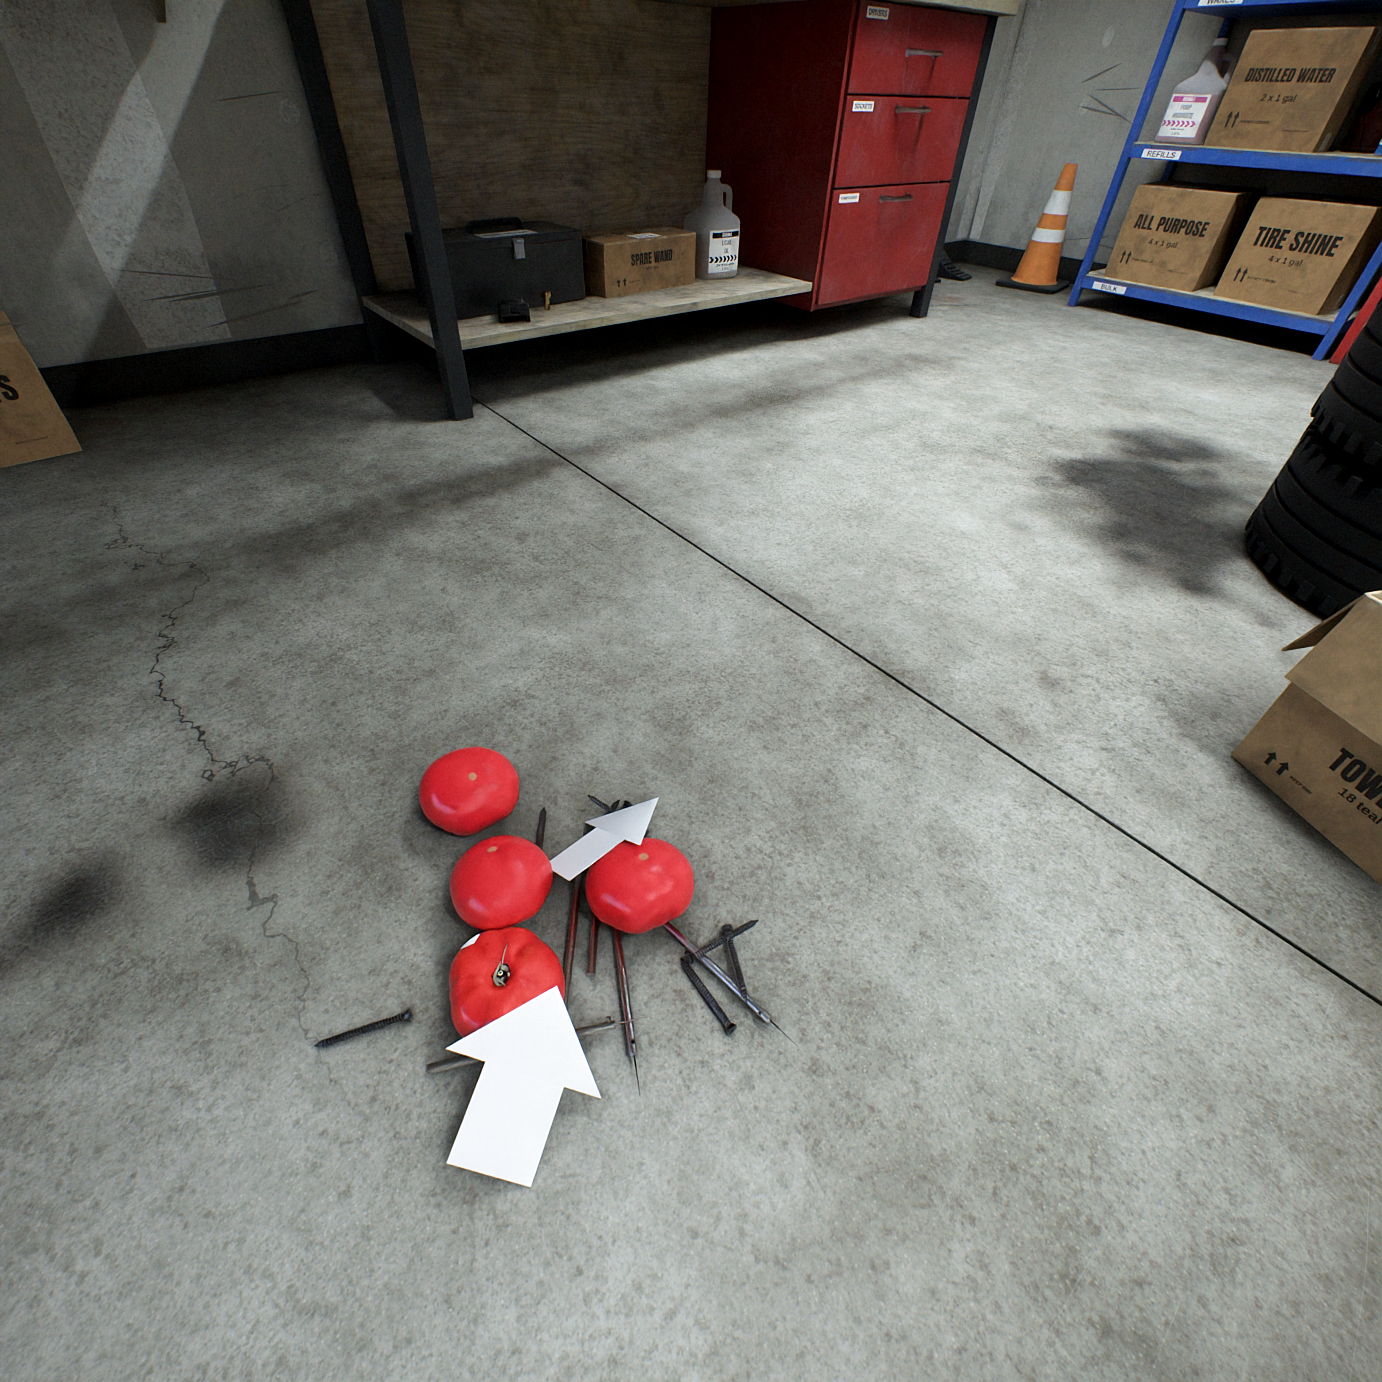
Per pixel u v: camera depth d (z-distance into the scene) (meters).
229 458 1.517
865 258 2.275
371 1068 0.586
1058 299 2.947
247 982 0.640
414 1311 0.471
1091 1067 0.601
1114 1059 0.606
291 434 1.628
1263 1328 0.475
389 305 1.857
